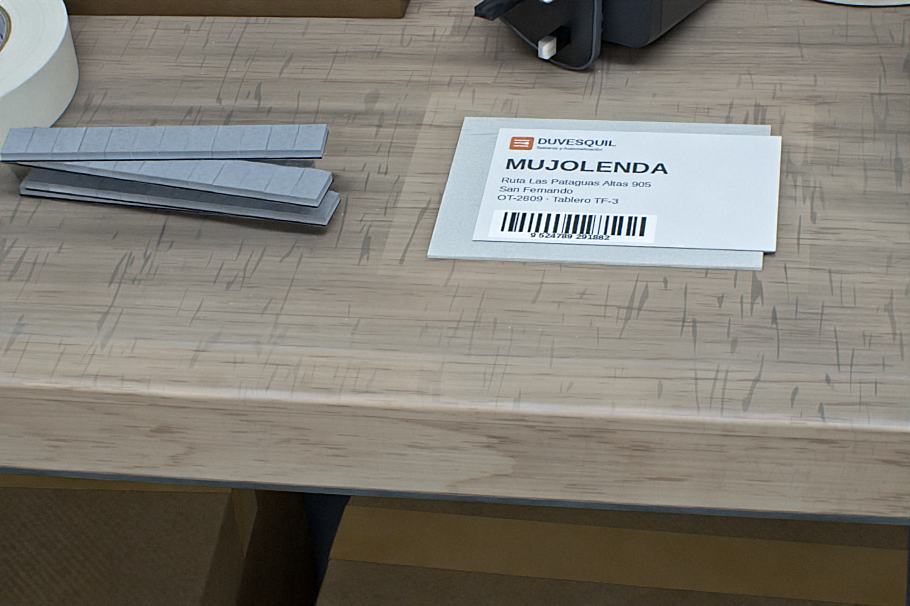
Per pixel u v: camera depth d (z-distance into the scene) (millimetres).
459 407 612
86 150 691
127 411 635
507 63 759
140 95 761
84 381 633
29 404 640
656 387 610
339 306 652
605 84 742
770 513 685
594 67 752
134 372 634
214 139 689
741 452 605
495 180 696
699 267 653
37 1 773
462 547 1276
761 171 689
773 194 678
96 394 632
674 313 636
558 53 750
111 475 725
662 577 1242
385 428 621
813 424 594
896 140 701
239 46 783
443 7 795
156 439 641
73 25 807
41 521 1251
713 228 666
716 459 608
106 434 643
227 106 750
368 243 677
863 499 609
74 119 752
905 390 600
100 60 784
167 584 1201
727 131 710
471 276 659
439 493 636
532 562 1261
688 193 682
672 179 689
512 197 688
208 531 1233
